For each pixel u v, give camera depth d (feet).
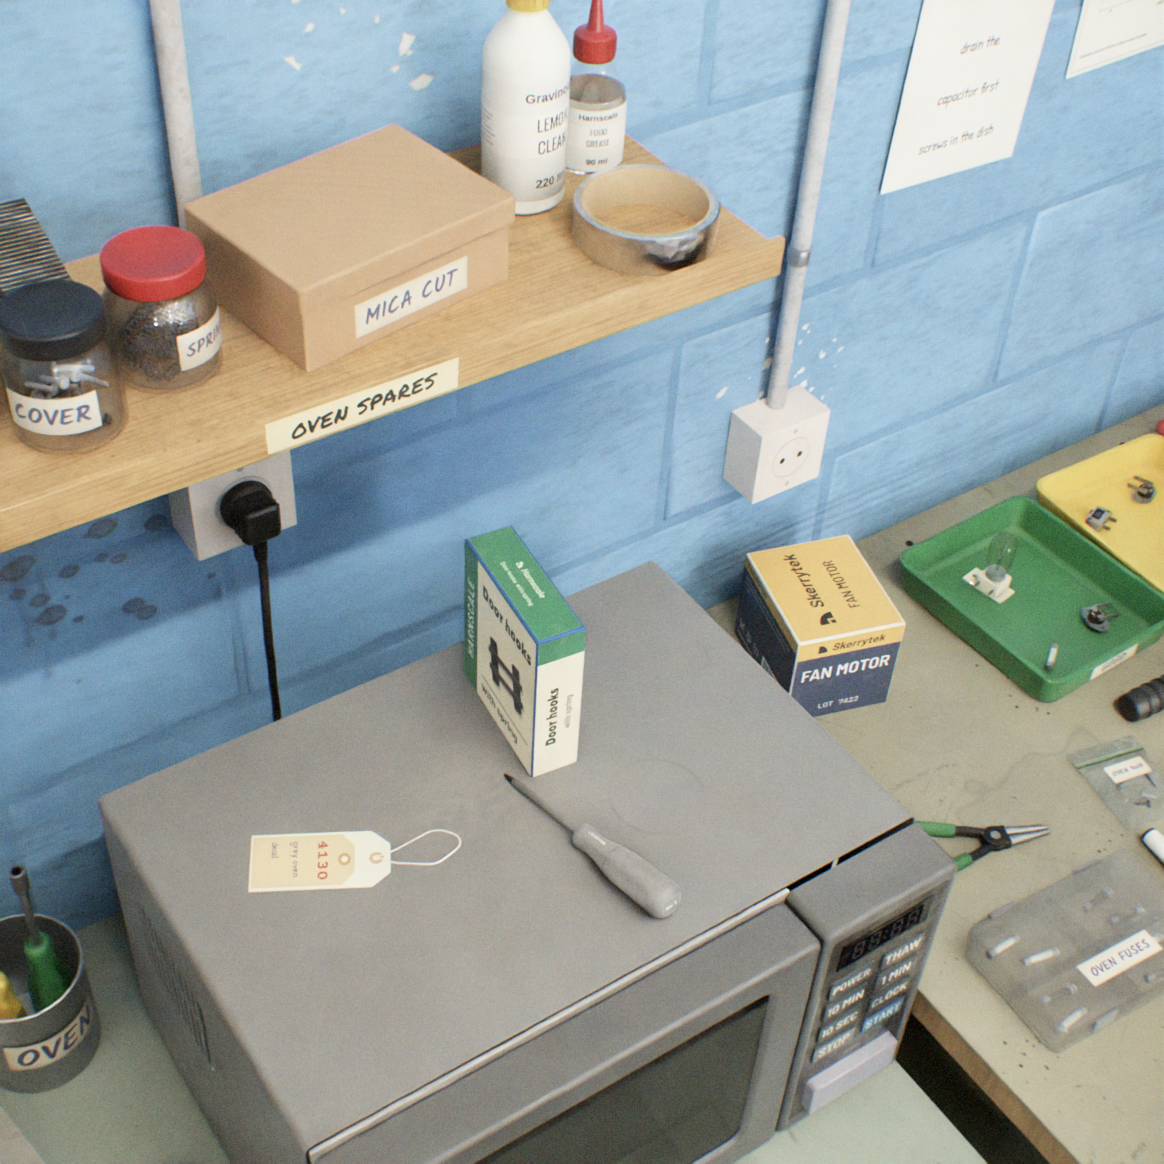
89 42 3.052
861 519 5.488
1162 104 5.019
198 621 4.088
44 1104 4.146
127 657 4.028
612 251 3.297
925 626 5.268
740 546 5.197
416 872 3.605
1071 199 5.066
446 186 3.182
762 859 3.659
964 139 4.589
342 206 3.119
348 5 3.300
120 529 3.778
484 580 3.690
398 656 4.600
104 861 4.436
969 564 5.467
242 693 4.343
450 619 4.632
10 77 3.009
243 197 3.131
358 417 3.024
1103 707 5.043
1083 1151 4.002
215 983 3.392
